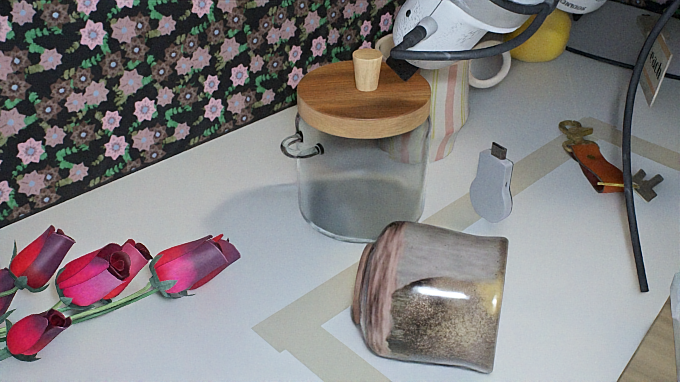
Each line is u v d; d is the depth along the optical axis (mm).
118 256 443
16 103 530
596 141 685
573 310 489
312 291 504
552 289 507
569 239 556
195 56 628
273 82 709
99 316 482
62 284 433
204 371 442
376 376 439
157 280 452
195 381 435
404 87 524
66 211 583
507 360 451
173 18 596
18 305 490
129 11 565
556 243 552
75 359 449
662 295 502
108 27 558
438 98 603
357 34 767
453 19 404
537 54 809
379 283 403
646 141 685
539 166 646
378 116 486
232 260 502
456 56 370
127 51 578
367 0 756
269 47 686
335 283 511
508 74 812
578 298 499
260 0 654
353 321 479
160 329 472
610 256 539
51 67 538
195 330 471
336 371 442
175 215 580
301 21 701
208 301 495
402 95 513
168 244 548
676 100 759
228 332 470
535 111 736
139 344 461
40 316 430
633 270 525
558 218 579
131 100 600
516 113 732
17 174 555
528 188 616
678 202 599
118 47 571
